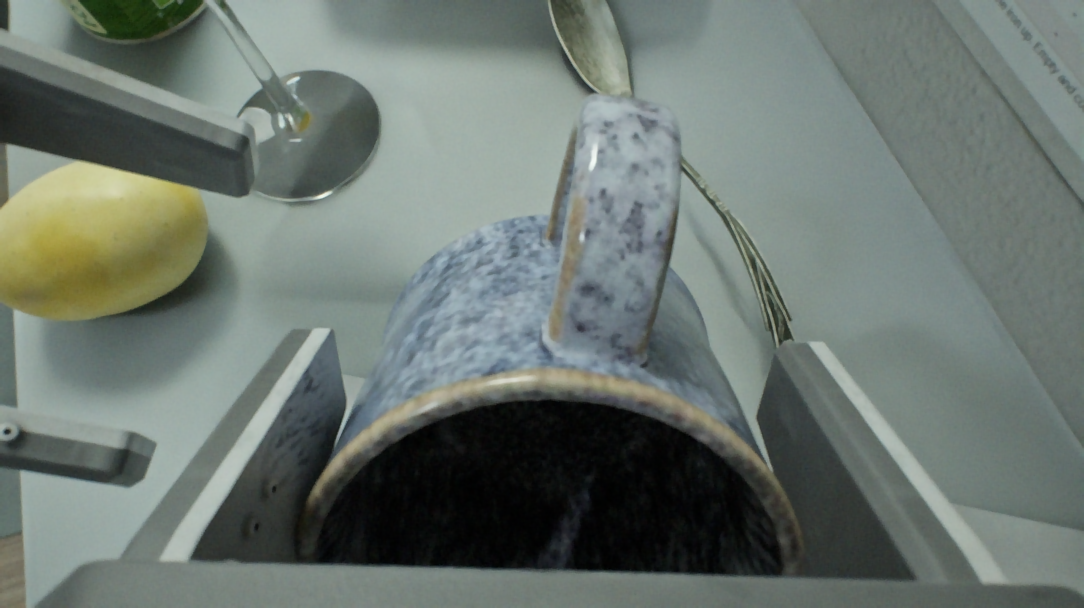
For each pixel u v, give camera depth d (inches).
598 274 3.63
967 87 11.79
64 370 10.05
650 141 3.76
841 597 2.21
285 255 10.53
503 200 10.65
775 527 3.99
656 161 3.69
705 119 10.98
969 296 9.61
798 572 4.08
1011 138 11.24
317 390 4.37
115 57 12.24
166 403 9.76
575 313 3.74
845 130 10.74
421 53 11.84
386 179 10.93
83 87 4.66
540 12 12.02
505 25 11.96
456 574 2.24
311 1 12.45
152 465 9.44
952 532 3.00
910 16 12.54
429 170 10.94
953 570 2.82
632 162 3.67
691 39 11.59
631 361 3.89
